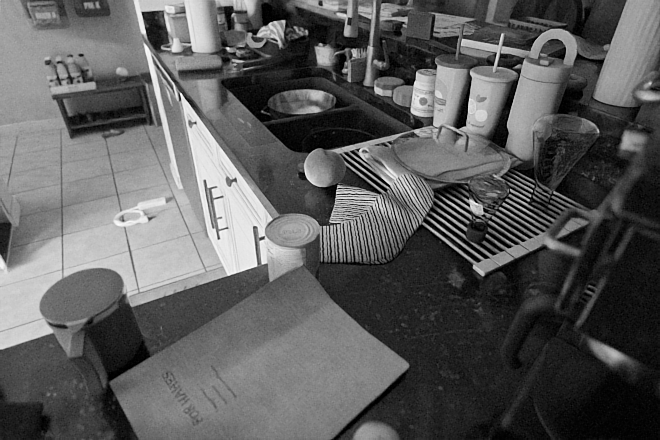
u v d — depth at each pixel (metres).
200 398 0.463
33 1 2.732
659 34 0.750
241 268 1.430
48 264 1.997
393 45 1.327
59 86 2.962
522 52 1.142
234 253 1.478
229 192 1.245
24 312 1.747
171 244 2.138
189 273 1.962
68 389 0.475
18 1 2.820
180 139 1.885
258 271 0.644
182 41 1.897
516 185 0.875
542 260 0.676
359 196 0.800
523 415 0.425
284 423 0.440
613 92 0.829
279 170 0.912
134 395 0.458
